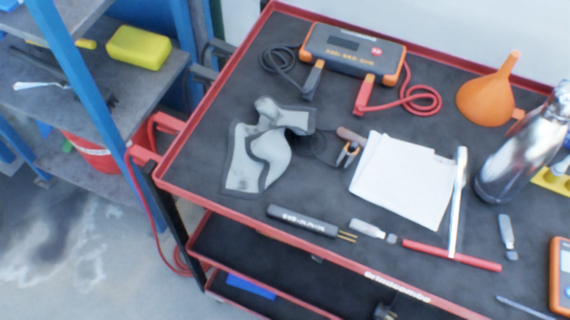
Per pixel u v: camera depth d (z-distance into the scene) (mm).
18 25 861
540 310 667
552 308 656
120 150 1152
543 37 1011
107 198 1551
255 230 1092
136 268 1550
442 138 827
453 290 682
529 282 689
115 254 1575
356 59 870
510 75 885
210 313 1474
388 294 1014
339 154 807
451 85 893
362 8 1154
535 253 713
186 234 1026
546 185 771
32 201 1679
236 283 1342
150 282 1525
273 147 757
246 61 922
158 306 1484
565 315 654
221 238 1080
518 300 675
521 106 868
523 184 689
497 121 832
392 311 995
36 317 1462
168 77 1267
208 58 1394
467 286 685
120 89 1243
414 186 769
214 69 1466
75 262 1559
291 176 783
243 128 805
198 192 765
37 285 1516
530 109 864
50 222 1635
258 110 810
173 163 794
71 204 1674
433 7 1067
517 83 892
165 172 785
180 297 1500
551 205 758
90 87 954
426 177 778
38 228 1623
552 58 1042
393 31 1170
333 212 748
